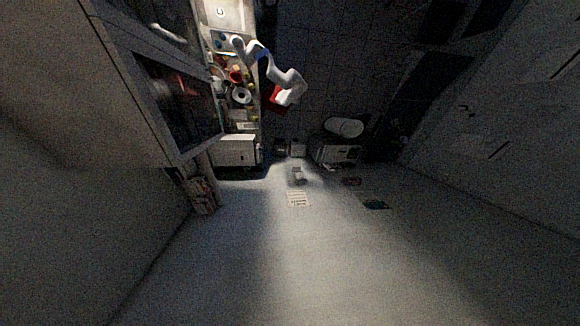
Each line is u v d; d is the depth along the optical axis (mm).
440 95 1783
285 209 1168
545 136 1115
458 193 1563
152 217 729
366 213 1173
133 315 548
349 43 1841
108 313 523
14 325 332
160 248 777
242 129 1512
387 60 2027
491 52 1371
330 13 1641
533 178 1170
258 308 586
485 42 1399
